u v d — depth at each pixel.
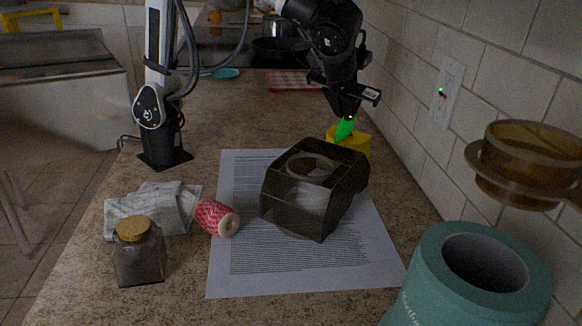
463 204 0.603
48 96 1.432
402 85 0.830
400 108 0.840
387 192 0.734
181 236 0.594
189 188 0.707
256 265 0.550
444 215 0.662
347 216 0.662
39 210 2.016
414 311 0.340
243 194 0.701
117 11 2.712
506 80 0.498
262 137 0.910
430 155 0.710
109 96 1.557
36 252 1.756
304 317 0.478
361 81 1.117
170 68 0.661
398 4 0.842
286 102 1.118
